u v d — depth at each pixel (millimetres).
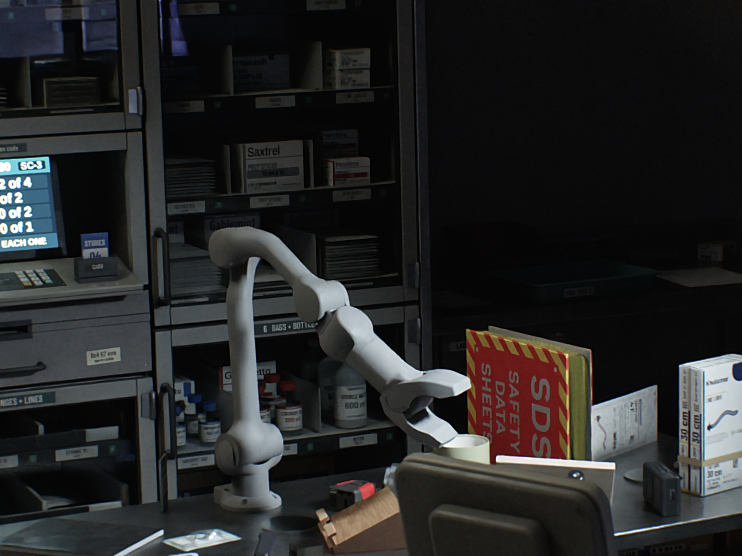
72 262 4492
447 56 5523
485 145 5604
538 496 2351
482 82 5576
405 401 3327
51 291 4318
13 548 3376
